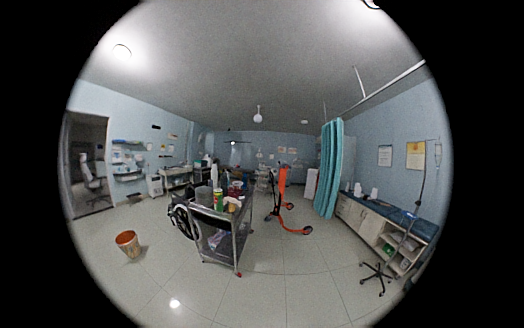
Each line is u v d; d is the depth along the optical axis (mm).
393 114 550
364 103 1016
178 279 393
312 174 2780
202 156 4060
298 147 4372
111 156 708
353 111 1424
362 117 1336
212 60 810
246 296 406
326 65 694
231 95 1757
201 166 3346
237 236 984
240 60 865
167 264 490
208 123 3591
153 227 890
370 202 864
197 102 1905
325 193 1325
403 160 478
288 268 713
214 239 892
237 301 349
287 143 4451
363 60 348
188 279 439
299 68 896
